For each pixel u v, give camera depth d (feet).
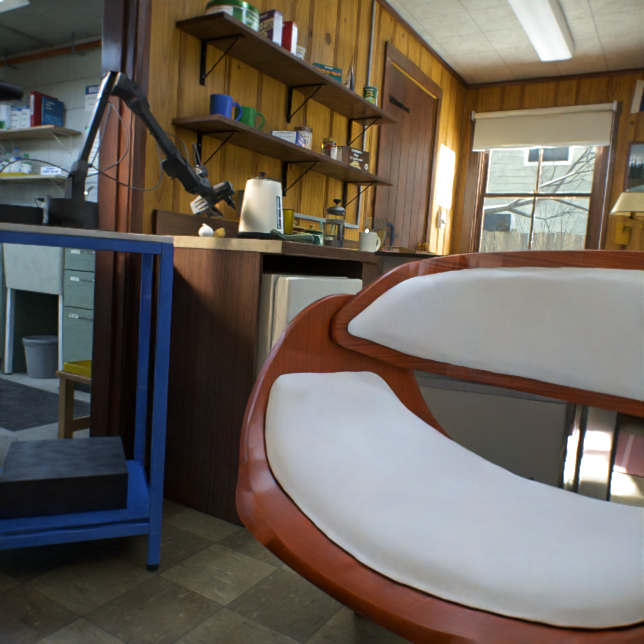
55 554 5.194
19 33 13.148
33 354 11.866
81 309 10.705
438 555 1.807
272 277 5.778
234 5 6.349
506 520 2.106
